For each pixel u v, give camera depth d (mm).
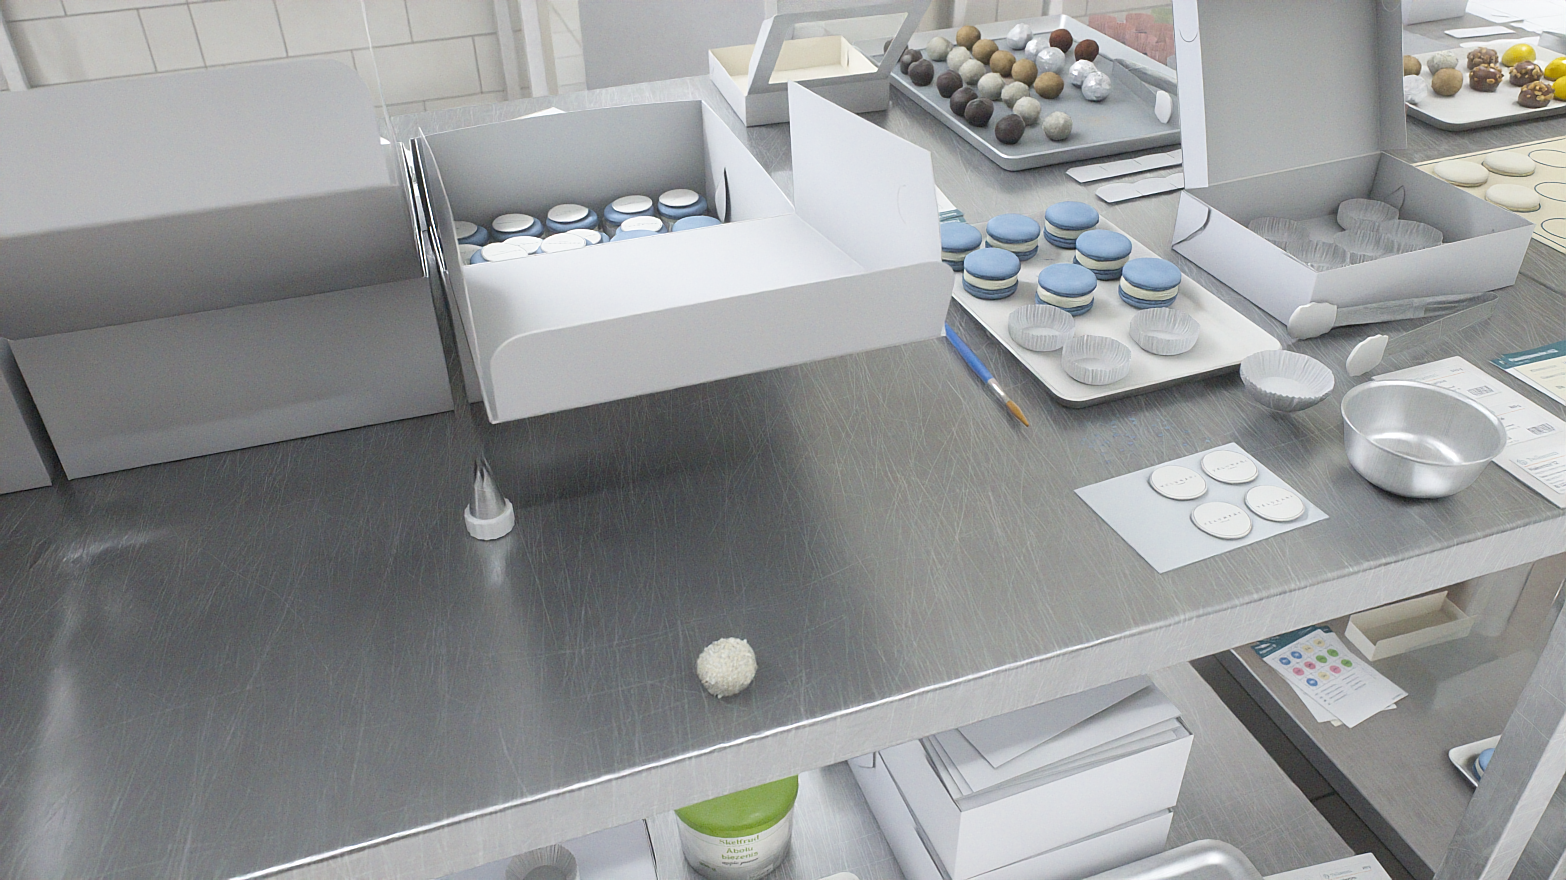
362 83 548
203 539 763
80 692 658
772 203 943
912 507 775
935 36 1527
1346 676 1535
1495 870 1104
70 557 751
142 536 766
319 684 659
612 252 834
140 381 793
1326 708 1492
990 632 682
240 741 628
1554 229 1076
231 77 531
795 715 635
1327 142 1072
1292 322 920
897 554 738
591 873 1072
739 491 792
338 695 653
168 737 631
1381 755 1435
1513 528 750
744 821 1251
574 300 758
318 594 719
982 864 1180
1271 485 785
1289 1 1034
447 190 1055
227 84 532
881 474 804
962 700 662
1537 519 755
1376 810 1375
